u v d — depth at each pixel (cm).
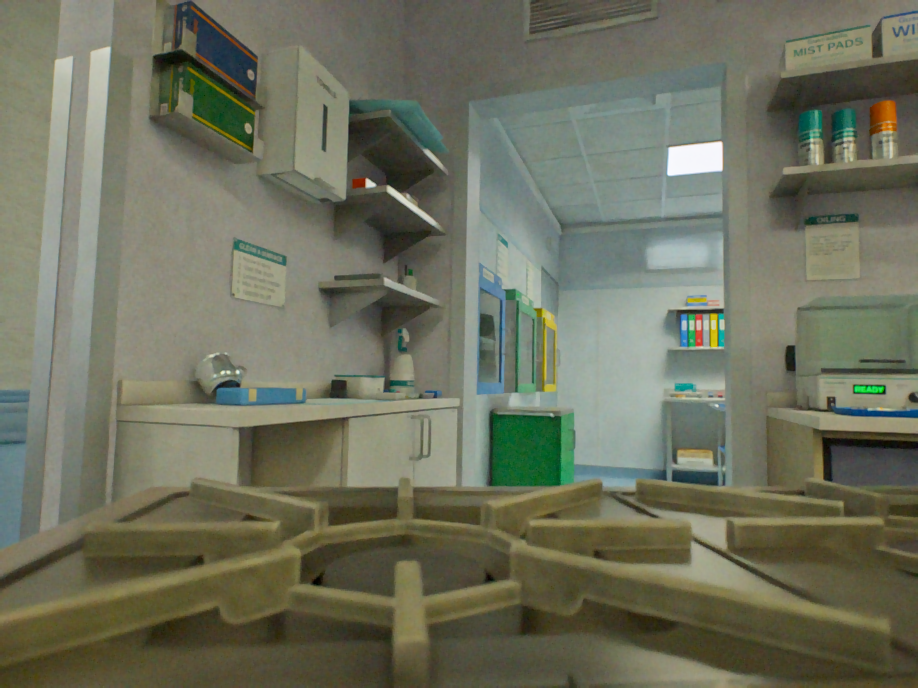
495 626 29.0
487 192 354.4
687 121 372.6
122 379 110.3
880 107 164.5
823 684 19.7
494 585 29.7
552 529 35.9
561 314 617.2
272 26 154.4
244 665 20.7
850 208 178.0
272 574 28.0
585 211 568.9
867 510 48.6
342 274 188.6
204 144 128.7
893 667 21.5
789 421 150.4
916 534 49.6
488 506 41.2
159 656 21.2
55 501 103.9
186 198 125.6
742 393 183.5
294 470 140.9
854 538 38.2
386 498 50.9
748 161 188.9
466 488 54.9
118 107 109.5
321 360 176.4
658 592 25.9
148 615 23.8
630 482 554.3
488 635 28.0
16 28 211.7
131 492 106.1
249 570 27.2
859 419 120.6
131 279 112.3
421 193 228.5
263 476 143.8
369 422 146.4
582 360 605.9
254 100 134.8
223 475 99.4
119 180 109.7
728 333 190.6
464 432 216.1
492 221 363.0
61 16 113.6
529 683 19.8
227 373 122.1
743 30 192.5
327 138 157.8
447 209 224.2
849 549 38.1
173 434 103.8
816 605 22.9
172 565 31.6
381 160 205.4
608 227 604.0
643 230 595.1
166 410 104.5
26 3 215.1
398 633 19.7
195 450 101.8
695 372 567.7
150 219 116.6
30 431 107.3
